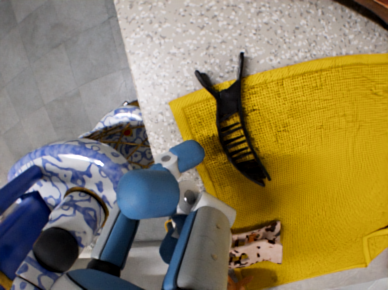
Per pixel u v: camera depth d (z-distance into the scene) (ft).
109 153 1.307
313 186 0.561
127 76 2.358
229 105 0.384
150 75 0.372
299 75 0.327
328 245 0.767
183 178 0.597
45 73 2.107
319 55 0.276
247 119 0.439
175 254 0.181
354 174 0.496
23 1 0.968
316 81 0.326
